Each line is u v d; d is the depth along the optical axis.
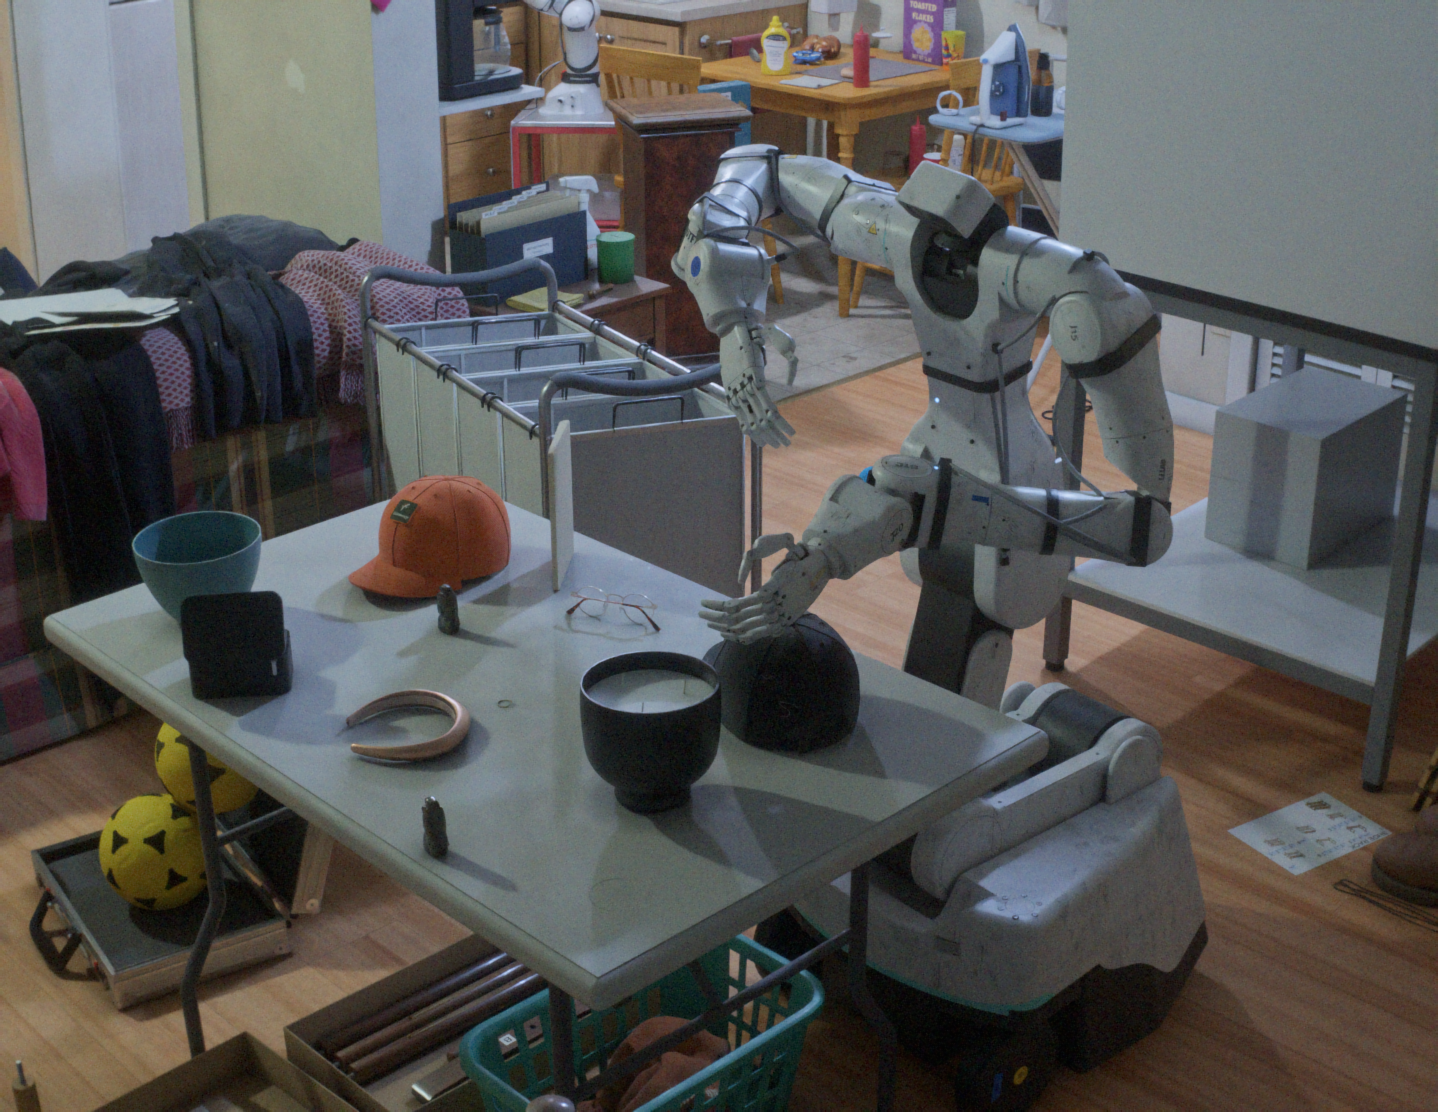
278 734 2.508
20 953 3.308
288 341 4.105
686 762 2.281
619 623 2.801
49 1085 2.983
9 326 4.072
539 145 7.100
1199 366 5.562
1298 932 3.364
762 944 3.157
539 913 2.148
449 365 3.805
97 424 3.818
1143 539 2.503
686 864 2.237
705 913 2.148
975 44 6.773
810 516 5.057
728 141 5.680
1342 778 3.841
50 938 3.312
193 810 3.330
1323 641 3.871
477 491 2.928
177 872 3.268
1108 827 2.981
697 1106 2.738
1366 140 3.389
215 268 4.238
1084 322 2.459
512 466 3.661
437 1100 2.857
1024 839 2.968
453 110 4.736
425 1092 2.957
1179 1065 3.041
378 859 2.280
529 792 2.382
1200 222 3.680
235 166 4.985
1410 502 3.553
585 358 4.167
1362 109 3.376
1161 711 4.106
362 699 2.596
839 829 2.304
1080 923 2.843
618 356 4.092
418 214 4.727
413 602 2.865
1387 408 4.274
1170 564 4.212
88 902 3.370
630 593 2.891
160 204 6.473
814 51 6.739
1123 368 2.468
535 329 4.097
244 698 2.596
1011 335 2.641
